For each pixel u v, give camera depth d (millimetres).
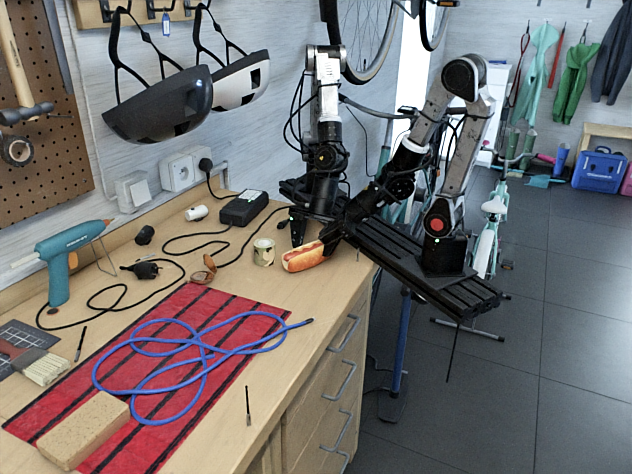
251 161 1701
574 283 2683
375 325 2321
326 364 1083
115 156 1129
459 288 969
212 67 1387
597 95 3930
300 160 2074
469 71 796
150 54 1160
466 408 1875
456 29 4296
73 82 985
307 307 969
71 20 941
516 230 3255
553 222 3376
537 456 1689
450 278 991
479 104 827
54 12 845
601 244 3098
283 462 983
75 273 1065
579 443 1741
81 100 1011
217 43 1384
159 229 1261
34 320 917
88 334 884
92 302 971
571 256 2953
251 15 1509
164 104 933
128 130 975
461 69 800
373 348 2174
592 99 3986
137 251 1157
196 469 644
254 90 1191
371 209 1007
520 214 3485
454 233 975
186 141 1352
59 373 781
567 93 4058
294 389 801
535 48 4095
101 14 988
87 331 891
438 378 2016
